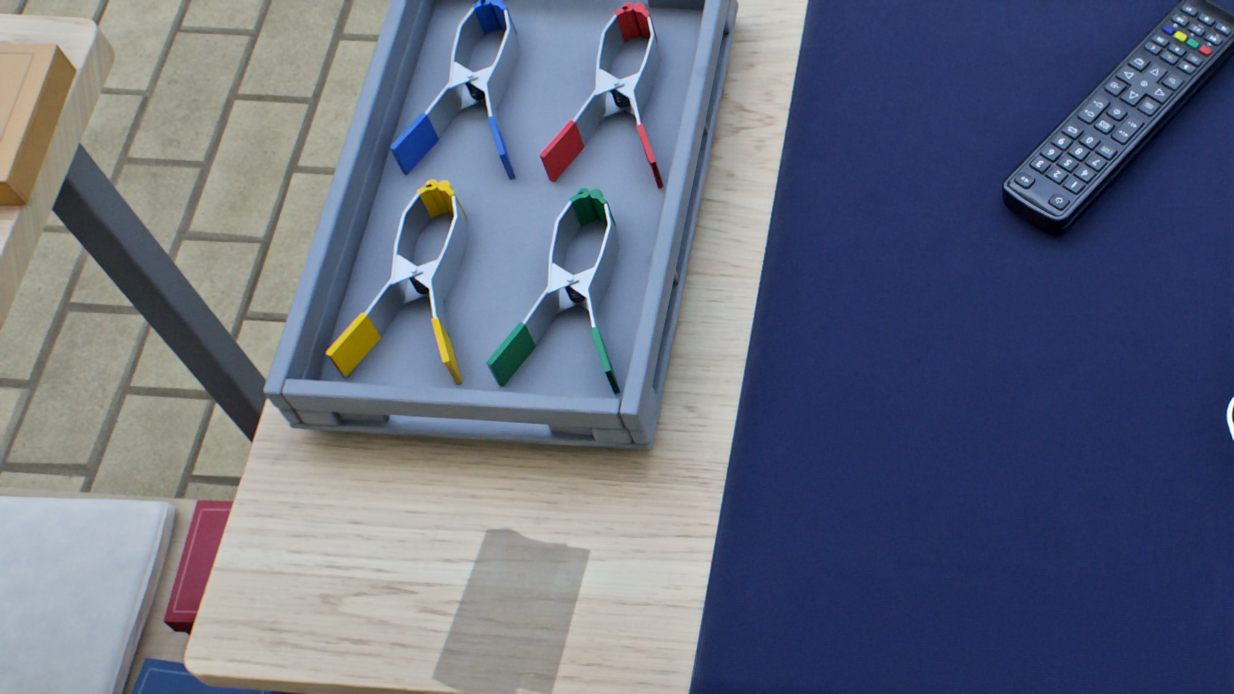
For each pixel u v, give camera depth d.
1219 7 1.014
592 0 1.032
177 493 1.694
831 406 0.910
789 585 0.860
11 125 0.923
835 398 0.912
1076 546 0.868
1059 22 1.036
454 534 0.879
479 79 0.978
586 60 1.009
